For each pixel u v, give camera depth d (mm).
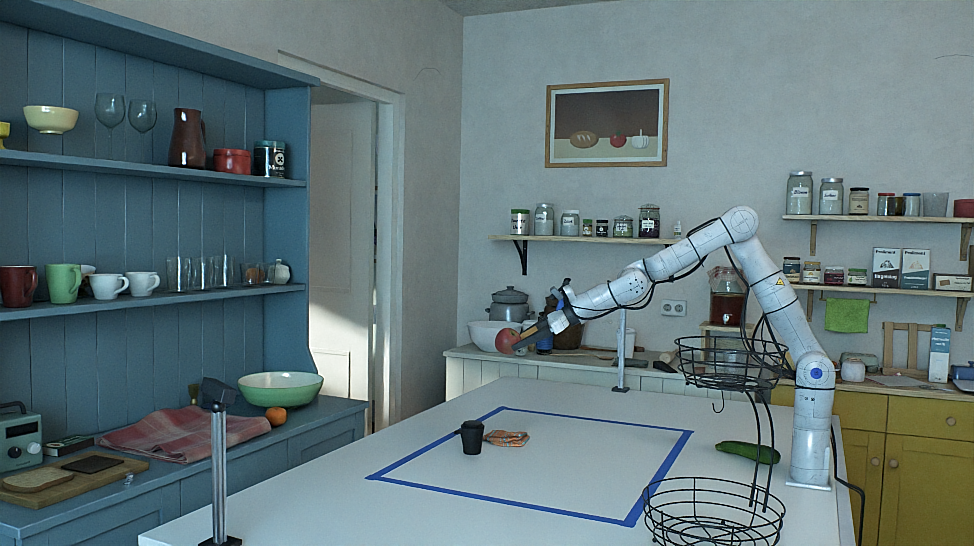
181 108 2000
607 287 1893
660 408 2637
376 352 3476
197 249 2246
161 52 1962
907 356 3125
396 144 3399
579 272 3713
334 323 3510
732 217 1850
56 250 1811
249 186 2444
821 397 1800
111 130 1941
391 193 3383
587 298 1901
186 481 1707
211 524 1516
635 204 3581
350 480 1812
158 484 1615
